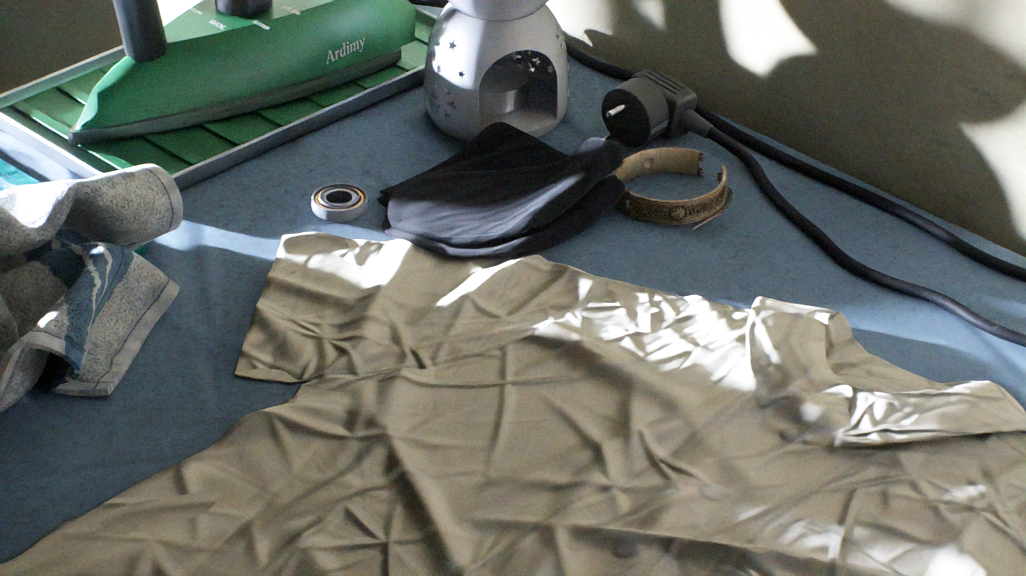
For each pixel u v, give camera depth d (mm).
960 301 1434
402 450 1307
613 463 1301
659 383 1358
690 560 1240
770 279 1452
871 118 1542
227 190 1531
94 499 1285
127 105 1561
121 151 1557
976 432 1309
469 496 1280
